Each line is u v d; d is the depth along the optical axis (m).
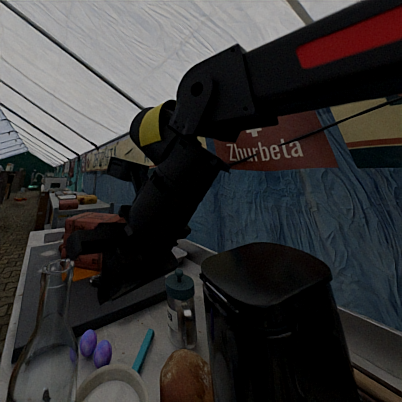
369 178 0.501
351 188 0.533
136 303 0.439
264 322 0.145
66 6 1.020
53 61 1.582
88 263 0.599
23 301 0.439
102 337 0.364
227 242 0.829
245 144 0.768
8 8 1.228
